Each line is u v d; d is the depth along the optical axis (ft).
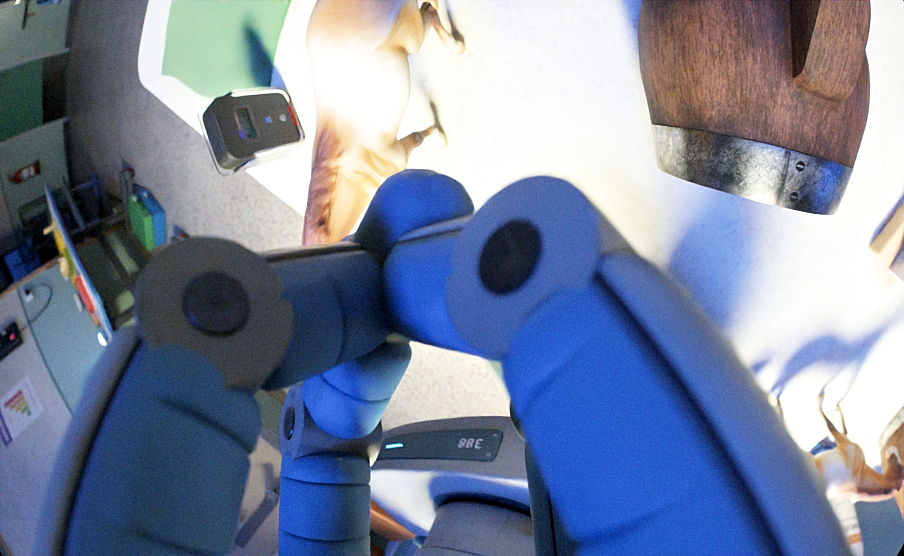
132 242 6.335
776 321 0.662
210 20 0.845
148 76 1.102
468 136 0.787
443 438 1.101
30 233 7.125
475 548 0.792
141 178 5.315
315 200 0.453
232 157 0.712
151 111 4.273
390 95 0.460
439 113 0.784
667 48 0.326
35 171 6.125
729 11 0.218
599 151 0.692
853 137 0.187
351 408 0.216
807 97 0.195
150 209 5.084
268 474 4.298
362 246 0.199
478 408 4.336
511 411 0.297
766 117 0.249
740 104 0.268
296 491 0.194
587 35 0.581
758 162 0.284
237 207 4.328
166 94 1.102
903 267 0.318
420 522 1.272
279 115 0.861
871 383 0.524
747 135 0.280
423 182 0.210
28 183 6.156
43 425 2.564
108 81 4.570
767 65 0.215
